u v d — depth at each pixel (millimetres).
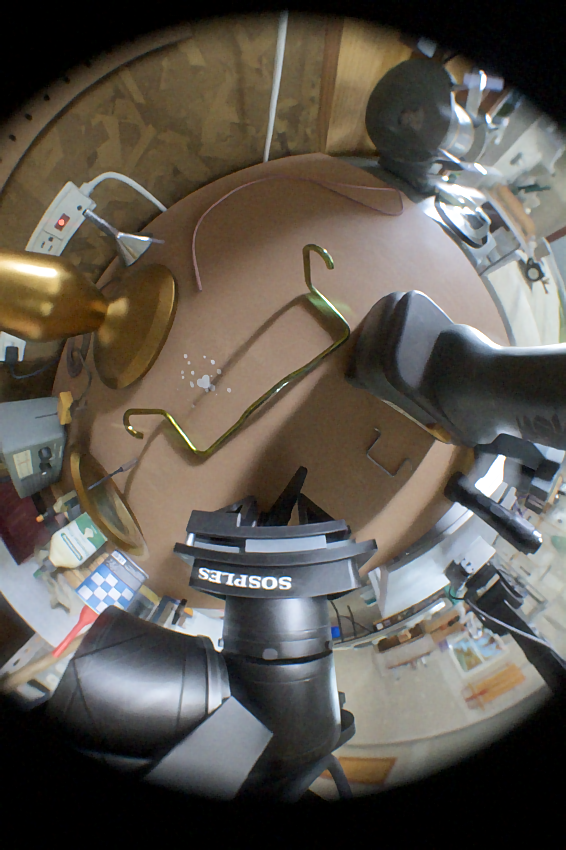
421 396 76
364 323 128
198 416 143
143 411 113
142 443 150
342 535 80
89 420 155
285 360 135
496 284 631
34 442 78
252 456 145
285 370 136
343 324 125
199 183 110
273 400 139
